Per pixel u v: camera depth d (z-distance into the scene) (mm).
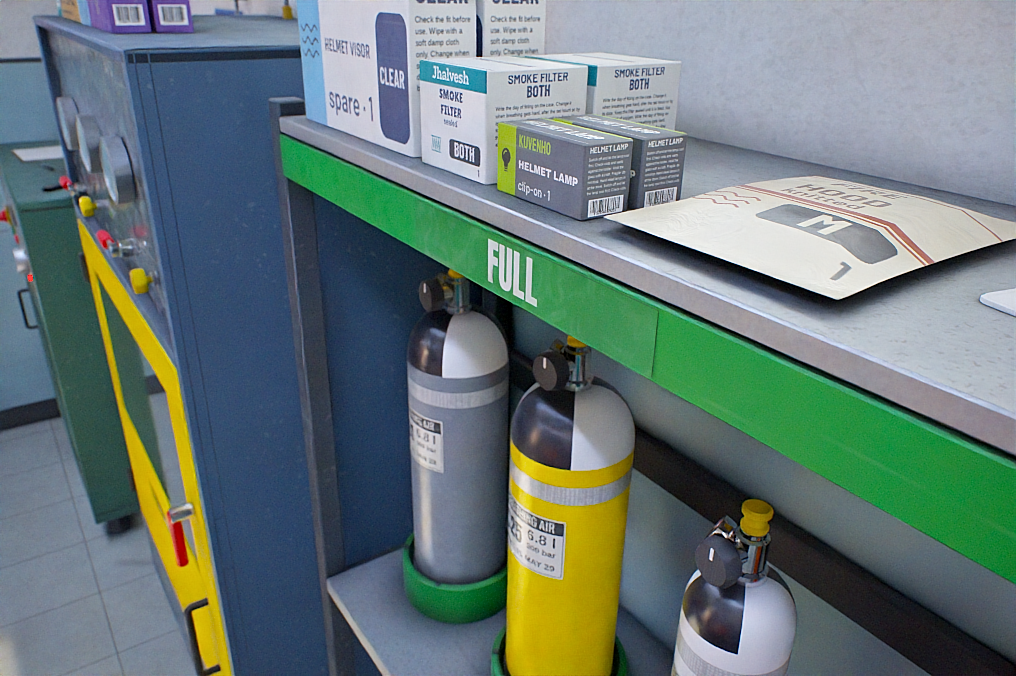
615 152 605
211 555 1376
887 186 741
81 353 2438
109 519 2684
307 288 1161
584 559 969
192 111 1085
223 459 1305
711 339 481
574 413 910
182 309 1176
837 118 812
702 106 955
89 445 2554
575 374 927
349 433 1433
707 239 529
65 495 2964
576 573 976
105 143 1264
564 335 1302
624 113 781
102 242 1486
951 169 729
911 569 857
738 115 914
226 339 1233
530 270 627
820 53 811
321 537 1347
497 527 1273
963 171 720
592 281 564
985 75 687
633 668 1212
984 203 688
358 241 1303
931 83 726
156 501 1947
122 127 1261
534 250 618
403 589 1360
